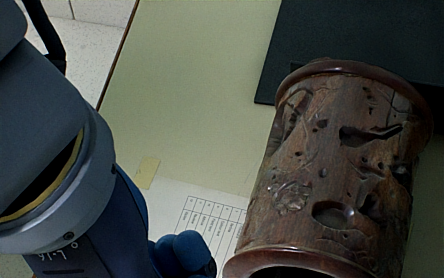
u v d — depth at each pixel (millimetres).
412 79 817
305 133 671
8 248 370
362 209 649
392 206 652
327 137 662
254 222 656
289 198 645
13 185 350
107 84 839
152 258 473
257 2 875
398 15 853
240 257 638
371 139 671
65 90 351
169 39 859
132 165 794
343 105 674
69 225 366
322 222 636
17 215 359
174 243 463
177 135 806
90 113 379
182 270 473
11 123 345
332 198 636
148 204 774
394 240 647
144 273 406
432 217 754
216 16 869
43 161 353
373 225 636
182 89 830
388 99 682
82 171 363
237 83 830
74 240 380
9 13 313
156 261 475
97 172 368
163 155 797
